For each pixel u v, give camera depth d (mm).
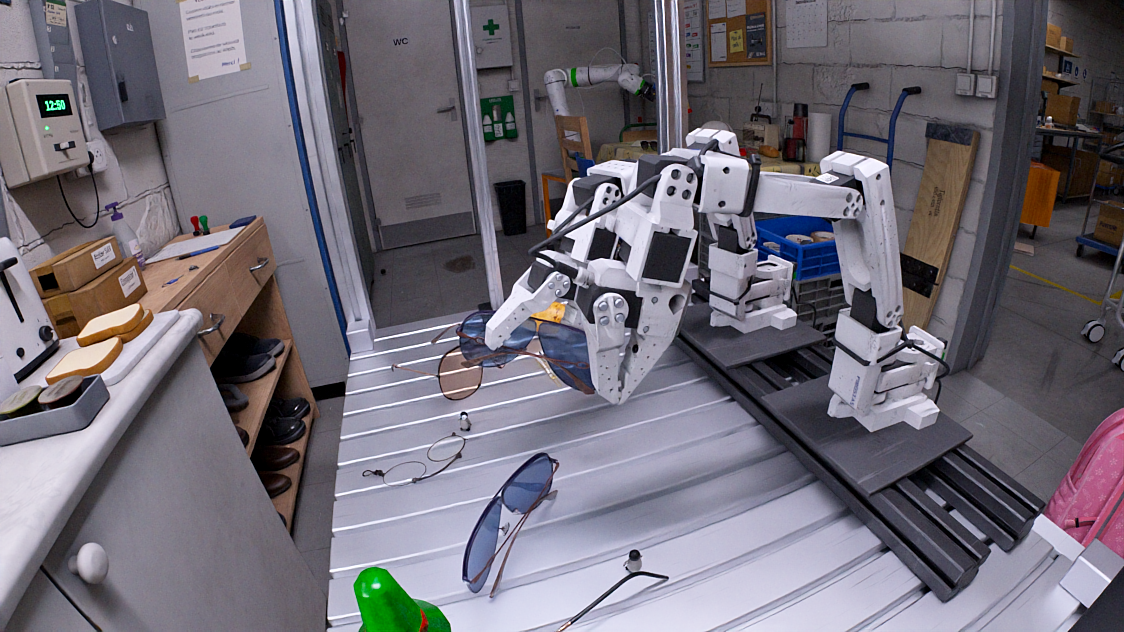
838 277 1492
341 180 700
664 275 293
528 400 613
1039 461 1245
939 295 1757
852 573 339
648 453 503
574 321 465
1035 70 1251
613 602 350
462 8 623
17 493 297
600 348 318
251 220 1467
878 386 406
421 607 225
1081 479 886
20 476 318
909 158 1760
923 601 300
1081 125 4146
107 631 328
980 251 1521
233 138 1459
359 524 436
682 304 325
